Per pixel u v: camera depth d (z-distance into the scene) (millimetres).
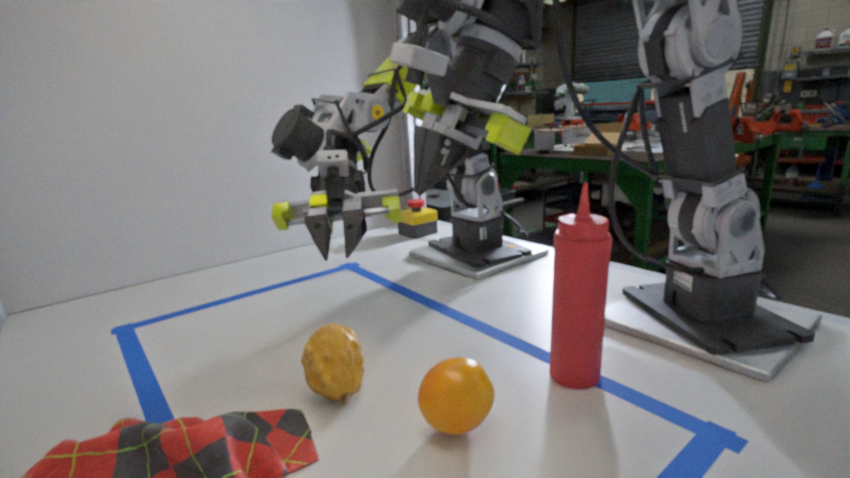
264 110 916
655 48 457
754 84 6990
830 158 4912
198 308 714
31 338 644
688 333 523
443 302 688
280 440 407
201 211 880
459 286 746
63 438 433
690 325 537
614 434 399
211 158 872
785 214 4514
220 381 513
